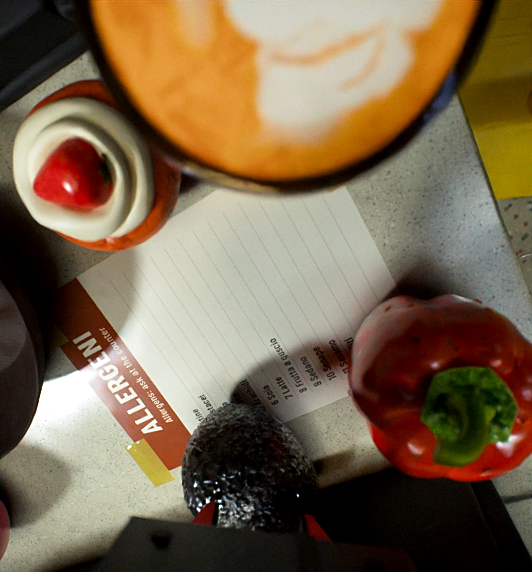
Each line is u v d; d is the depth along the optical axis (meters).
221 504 0.211
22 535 0.345
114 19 0.087
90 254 0.253
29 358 0.269
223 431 0.227
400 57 0.083
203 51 0.087
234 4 0.084
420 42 0.082
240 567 0.123
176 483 0.307
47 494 0.326
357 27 0.082
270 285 0.246
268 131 0.091
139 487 0.312
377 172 0.218
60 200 0.168
